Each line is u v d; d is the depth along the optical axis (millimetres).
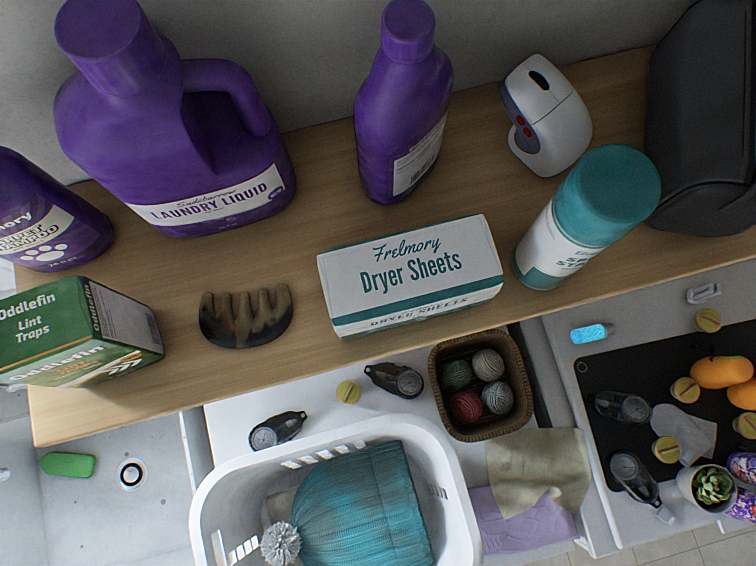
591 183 403
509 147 643
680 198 535
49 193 496
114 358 512
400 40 390
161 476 1514
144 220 624
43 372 472
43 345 443
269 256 615
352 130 648
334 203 628
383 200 606
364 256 516
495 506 1151
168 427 1544
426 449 1041
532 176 635
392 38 391
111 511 1494
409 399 1197
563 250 478
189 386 583
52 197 500
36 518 1458
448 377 1147
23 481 1449
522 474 1165
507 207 627
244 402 1201
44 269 591
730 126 506
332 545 1001
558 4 554
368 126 467
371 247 518
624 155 408
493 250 518
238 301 603
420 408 1198
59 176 614
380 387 1186
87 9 356
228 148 501
